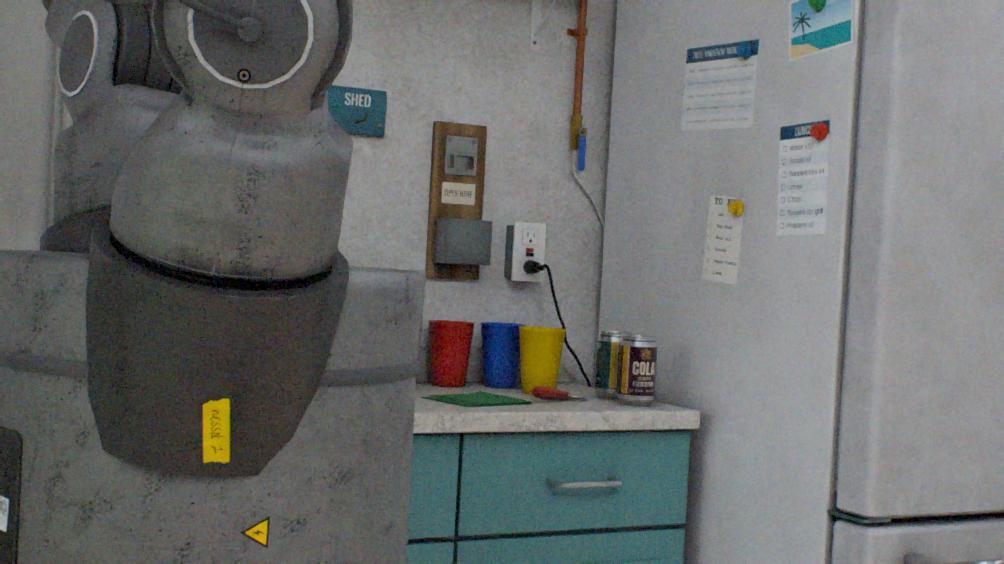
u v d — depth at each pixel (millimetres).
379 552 1032
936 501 1995
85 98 1198
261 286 913
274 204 881
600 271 2680
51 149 2236
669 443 2259
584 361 2673
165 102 1196
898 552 1963
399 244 2472
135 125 1154
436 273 2493
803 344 2081
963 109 1984
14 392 975
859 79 2009
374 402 1013
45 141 2244
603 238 2680
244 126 875
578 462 2176
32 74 2230
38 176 2242
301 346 929
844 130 2015
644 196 2503
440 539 2087
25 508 963
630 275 2536
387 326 1022
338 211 940
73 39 1217
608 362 2368
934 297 1975
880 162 1943
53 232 1139
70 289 942
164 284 878
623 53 2590
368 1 2421
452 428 2041
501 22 2550
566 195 2635
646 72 2514
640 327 2498
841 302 2013
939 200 1970
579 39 2602
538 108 2597
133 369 905
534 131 2595
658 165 2465
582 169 2588
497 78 2552
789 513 2095
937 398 1987
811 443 2055
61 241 1129
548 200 2616
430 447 2049
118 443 926
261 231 884
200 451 920
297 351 928
